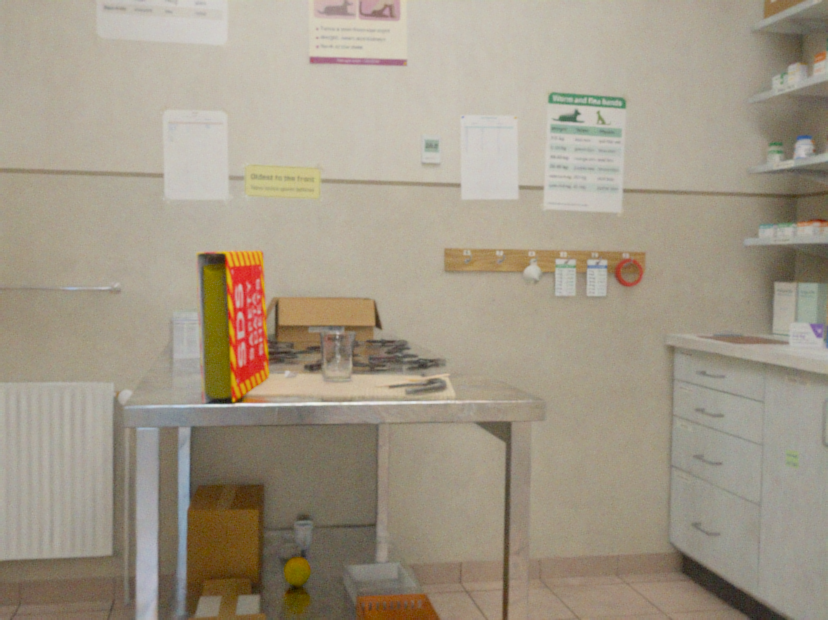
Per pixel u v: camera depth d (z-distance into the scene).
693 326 3.531
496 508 3.417
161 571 3.200
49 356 3.099
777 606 2.836
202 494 2.804
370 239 3.284
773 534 2.859
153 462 1.617
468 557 3.405
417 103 3.294
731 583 3.131
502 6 3.336
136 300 3.143
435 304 3.339
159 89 3.127
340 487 3.304
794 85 3.185
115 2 3.087
